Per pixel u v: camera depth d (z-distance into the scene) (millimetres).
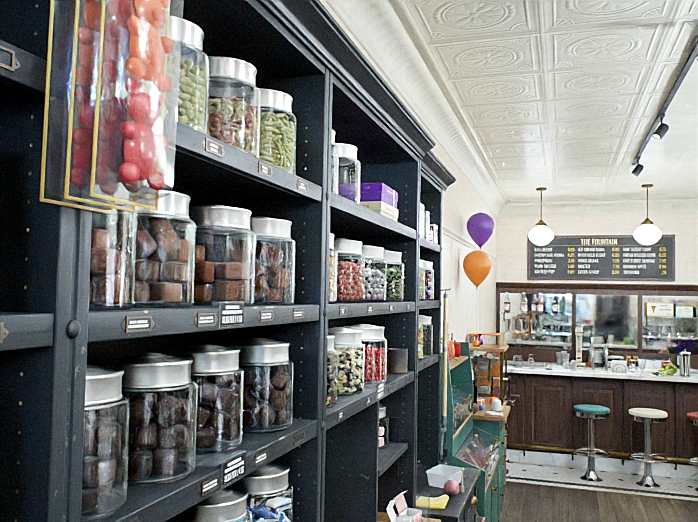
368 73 1889
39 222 813
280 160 1536
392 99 2143
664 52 3556
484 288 8111
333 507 2317
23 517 798
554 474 6815
